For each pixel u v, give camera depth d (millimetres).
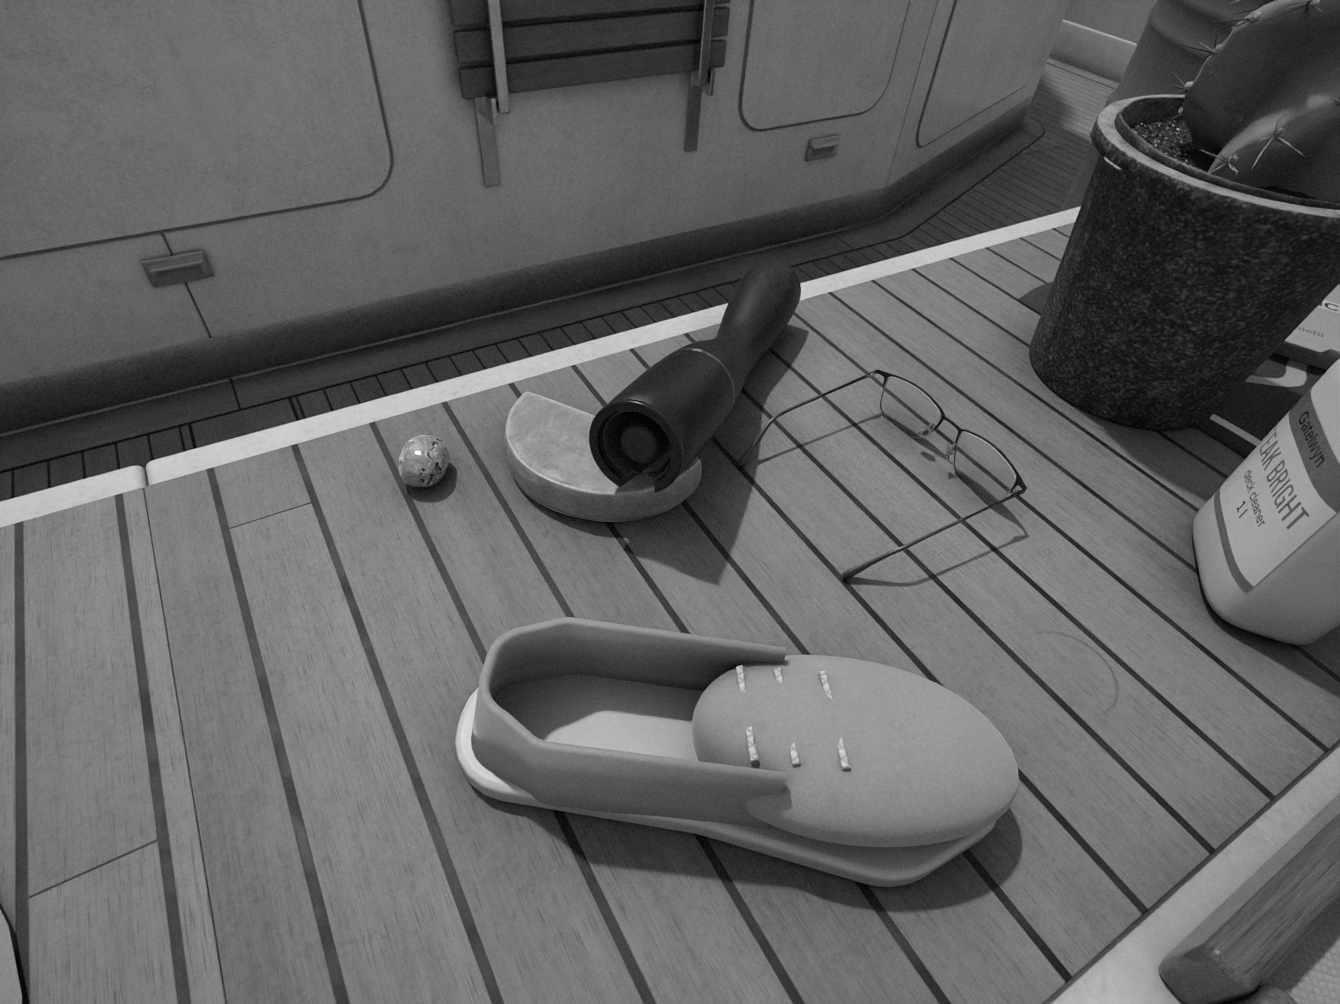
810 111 1736
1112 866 336
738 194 1798
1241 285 457
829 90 1724
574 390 554
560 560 441
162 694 368
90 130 1101
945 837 302
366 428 512
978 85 2181
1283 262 441
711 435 442
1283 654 423
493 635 403
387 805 337
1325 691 407
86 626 392
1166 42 986
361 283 1470
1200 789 364
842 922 314
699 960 301
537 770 308
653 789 308
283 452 491
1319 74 407
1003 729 381
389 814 335
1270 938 287
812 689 321
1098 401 557
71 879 309
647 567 441
